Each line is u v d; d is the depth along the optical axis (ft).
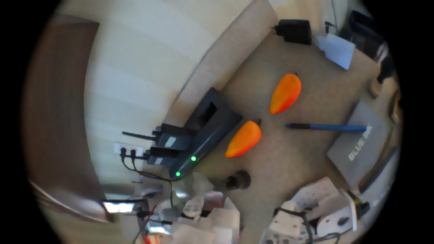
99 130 0.776
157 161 0.948
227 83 0.998
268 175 0.564
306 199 0.332
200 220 0.285
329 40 0.273
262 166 0.608
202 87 0.930
